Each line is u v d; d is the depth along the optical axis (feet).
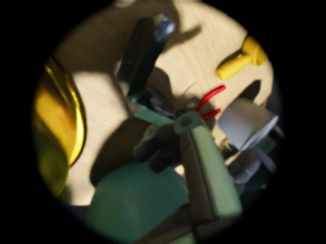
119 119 0.548
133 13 0.303
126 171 0.712
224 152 2.697
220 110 0.855
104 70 0.382
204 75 0.591
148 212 0.483
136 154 0.216
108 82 0.415
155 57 0.260
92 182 0.814
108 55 0.357
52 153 0.274
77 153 0.559
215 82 0.663
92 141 0.563
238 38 0.512
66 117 0.371
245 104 0.825
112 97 0.461
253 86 0.903
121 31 0.325
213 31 0.442
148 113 0.366
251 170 0.171
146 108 0.351
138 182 0.620
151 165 0.230
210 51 0.506
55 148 0.282
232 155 3.582
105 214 0.501
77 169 0.650
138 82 0.283
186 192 0.636
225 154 2.916
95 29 0.292
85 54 0.325
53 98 0.301
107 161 0.721
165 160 0.226
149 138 0.210
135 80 0.275
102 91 0.427
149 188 0.589
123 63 0.356
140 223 0.444
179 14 0.352
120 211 0.494
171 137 0.182
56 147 0.285
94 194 0.666
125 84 0.307
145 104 0.373
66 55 0.300
